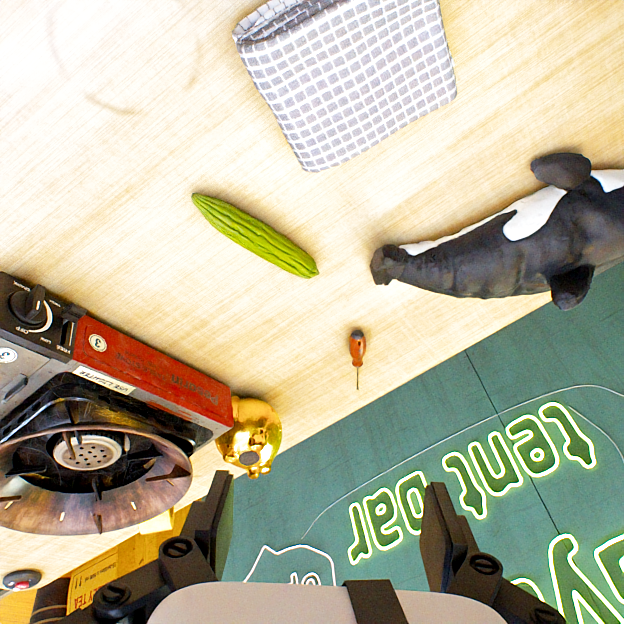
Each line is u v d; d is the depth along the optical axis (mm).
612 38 586
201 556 173
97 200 586
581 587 1227
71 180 564
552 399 1477
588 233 683
